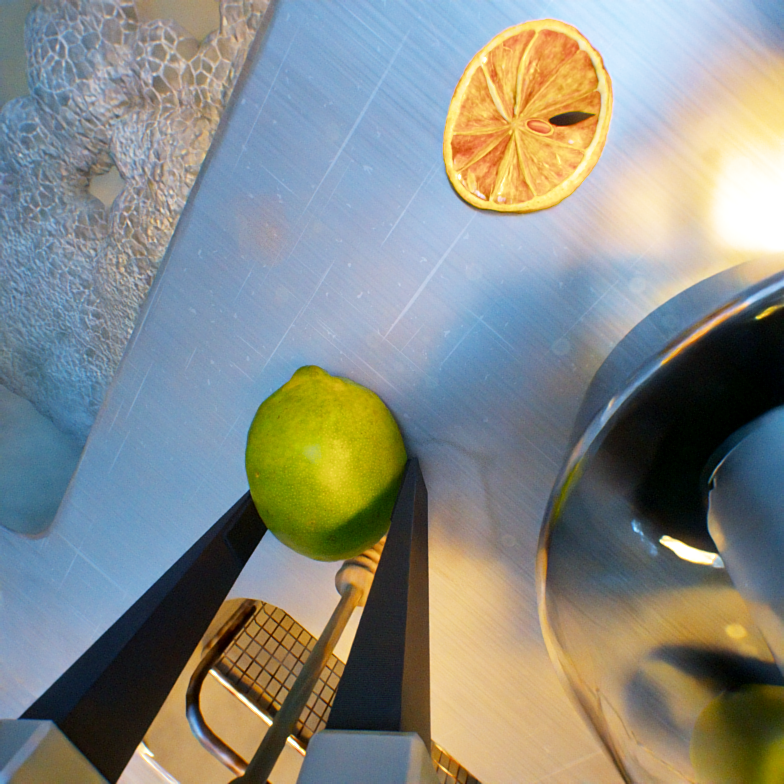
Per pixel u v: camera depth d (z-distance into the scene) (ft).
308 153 0.520
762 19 0.375
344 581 0.611
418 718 0.290
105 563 0.909
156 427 0.739
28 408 1.189
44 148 0.934
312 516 0.461
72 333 1.076
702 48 0.392
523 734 0.730
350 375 0.601
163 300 0.649
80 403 1.149
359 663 0.293
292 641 1.554
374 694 0.271
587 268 0.476
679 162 0.423
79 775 0.317
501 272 0.502
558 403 0.533
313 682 0.482
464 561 0.649
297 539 0.480
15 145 0.933
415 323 0.551
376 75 0.473
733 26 0.382
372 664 0.290
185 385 0.691
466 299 0.523
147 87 0.828
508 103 0.439
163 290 0.643
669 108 0.412
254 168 0.545
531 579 0.626
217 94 0.797
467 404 0.567
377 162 0.501
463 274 0.515
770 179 0.408
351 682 0.282
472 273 0.511
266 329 0.615
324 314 0.582
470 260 0.507
